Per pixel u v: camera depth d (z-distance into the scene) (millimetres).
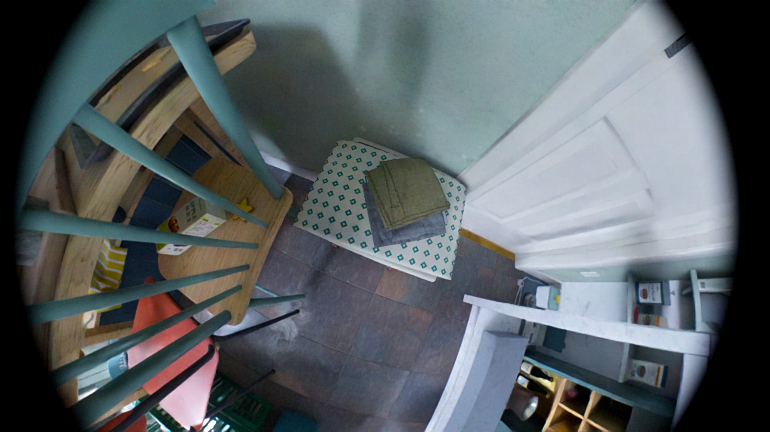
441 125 302
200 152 521
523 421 388
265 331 621
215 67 74
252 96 375
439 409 489
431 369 657
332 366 618
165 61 85
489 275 835
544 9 62
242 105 426
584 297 570
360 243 313
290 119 446
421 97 261
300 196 830
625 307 315
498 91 186
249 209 329
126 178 64
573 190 316
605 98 111
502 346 496
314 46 212
